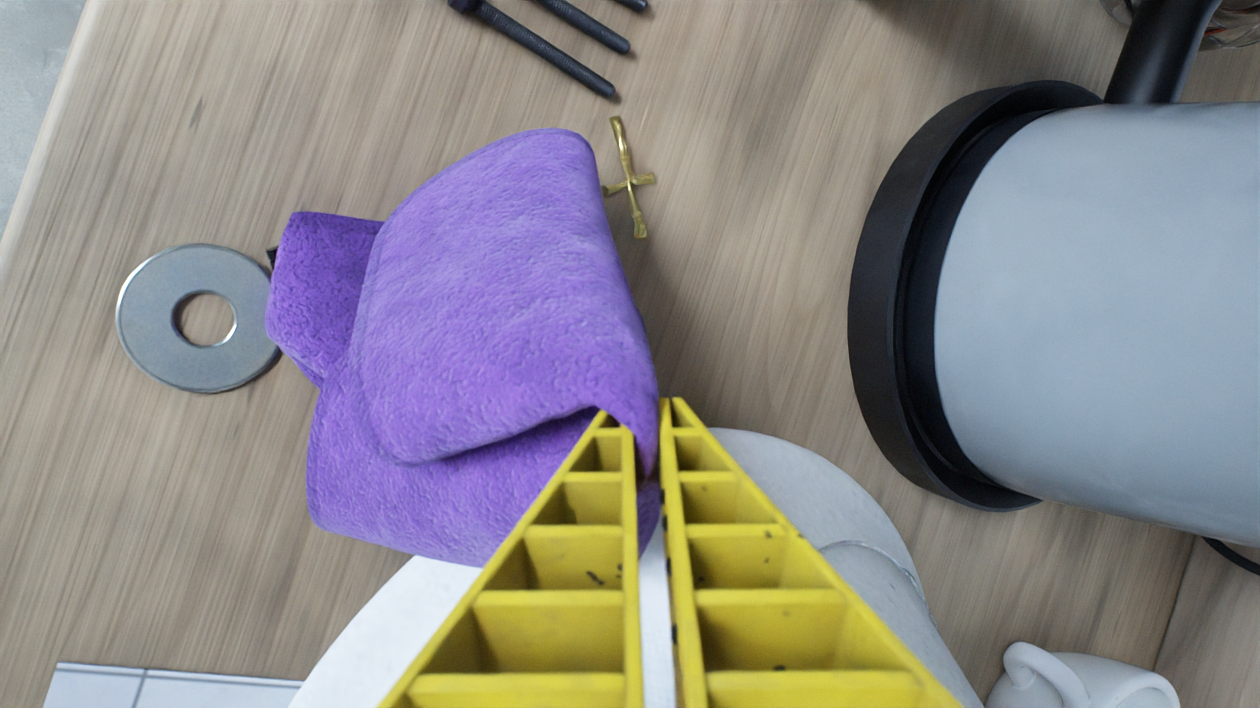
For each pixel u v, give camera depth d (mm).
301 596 213
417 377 143
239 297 193
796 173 273
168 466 193
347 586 219
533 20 220
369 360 155
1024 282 243
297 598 212
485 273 153
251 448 201
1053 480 263
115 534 189
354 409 151
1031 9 319
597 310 135
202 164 187
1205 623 436
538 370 128
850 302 290
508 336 135
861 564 211
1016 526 367
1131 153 234
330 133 199
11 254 172
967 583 355
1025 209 249
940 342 270
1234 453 204
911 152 287
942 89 302
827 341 292
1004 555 365
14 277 172
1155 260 213
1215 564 440
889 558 228
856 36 277
